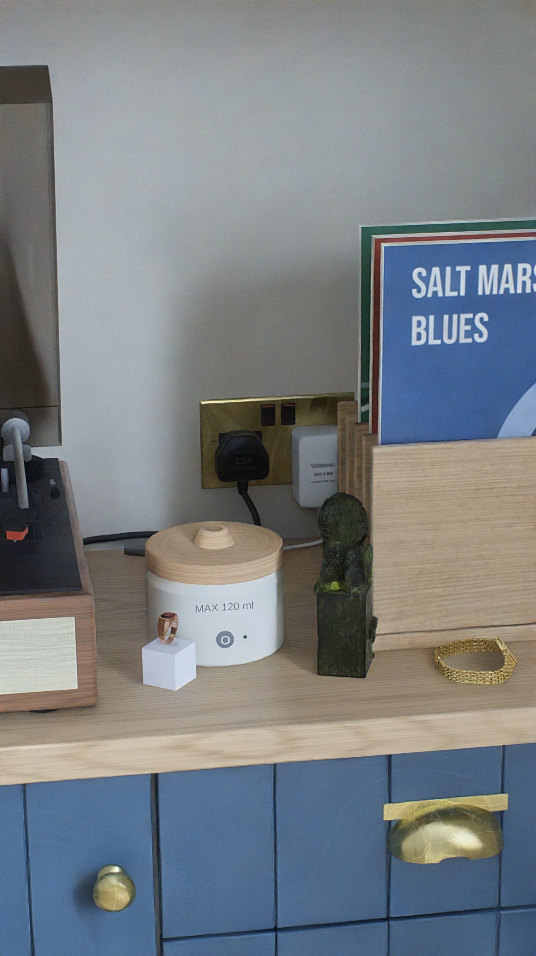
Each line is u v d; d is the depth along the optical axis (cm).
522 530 152.9
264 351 177.7
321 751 141.4
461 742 143.0
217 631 150.0
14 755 137.7
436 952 150.4
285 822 144.9
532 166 176.5
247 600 149.9
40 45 166.5
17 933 144.2
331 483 178.0
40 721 141.8
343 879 147.2
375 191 174.9
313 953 148.7
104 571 172.7
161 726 140.7
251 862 145.5
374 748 142.1
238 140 171.6
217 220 173.4
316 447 176.8
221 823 144.1
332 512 145.0
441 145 174.6
